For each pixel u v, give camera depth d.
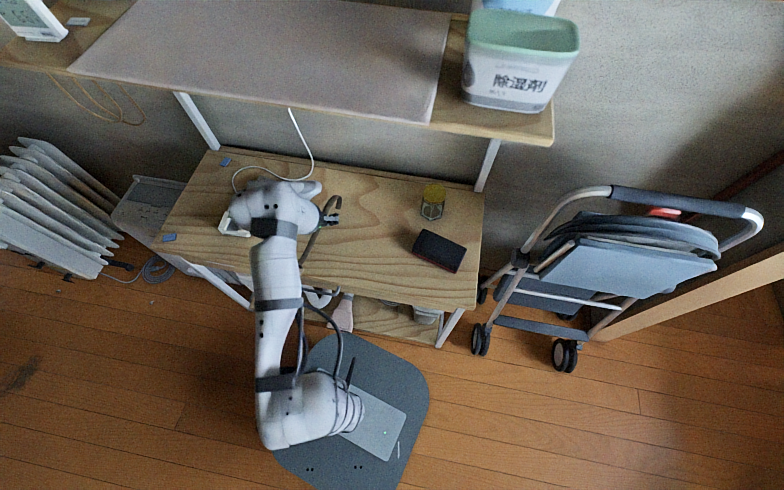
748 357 1.519
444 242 0.933
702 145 0.819
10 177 1.206
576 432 1.374
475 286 0.918
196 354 1.499
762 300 1.645
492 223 1.286
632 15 0.611
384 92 0.532
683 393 1.447
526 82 0.472
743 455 1.344
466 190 1.071
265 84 0.537
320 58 0.569
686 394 1.445
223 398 1.418
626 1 0.595
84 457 1.316
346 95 0.527
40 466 1.301
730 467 1.324
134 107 1.088
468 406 1.415
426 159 1.045
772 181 0.817
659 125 0.794
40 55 0.571
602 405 1.422
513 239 1.359
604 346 1.535
